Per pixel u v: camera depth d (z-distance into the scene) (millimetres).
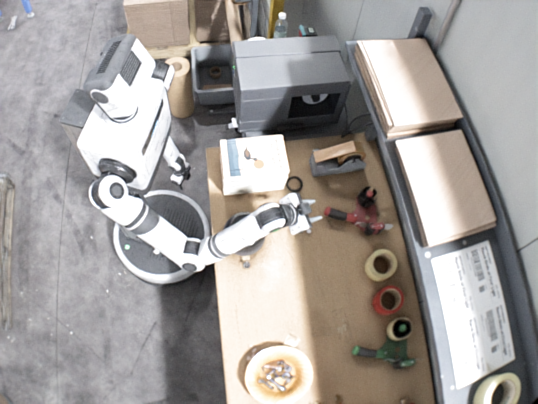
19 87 3019
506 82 779
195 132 2728
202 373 1702
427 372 953
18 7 3717
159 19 2882
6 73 3125
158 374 1694
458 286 689
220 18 2951
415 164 868
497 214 762
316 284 1231
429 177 842
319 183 1491
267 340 1109
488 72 853
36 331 1807
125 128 1100
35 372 1632
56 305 1931
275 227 978
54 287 2005
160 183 2480
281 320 1154
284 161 1391
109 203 1012
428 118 933
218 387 1646
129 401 1575
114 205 1019
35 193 2414
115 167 1063
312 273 1259
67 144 2670
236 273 1274
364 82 1089
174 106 2716
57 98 2939
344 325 1122
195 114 2825
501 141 802
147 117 1126
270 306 1189
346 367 1018
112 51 976
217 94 2766
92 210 2351
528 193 682
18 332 1787
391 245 1301
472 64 924
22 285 1992
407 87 1000
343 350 1061
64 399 1542
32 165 2554
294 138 1769
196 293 2017
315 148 1595
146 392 1618
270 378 994
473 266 714
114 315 1917
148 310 1946
